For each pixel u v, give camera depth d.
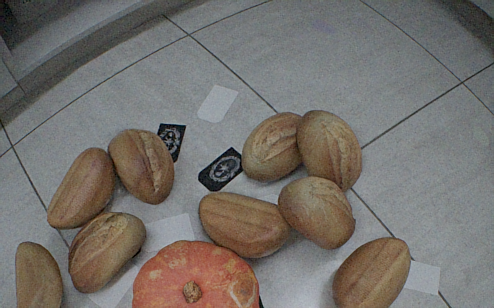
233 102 0.751
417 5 0.859
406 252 0.605
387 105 0.758
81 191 0.620
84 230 0.612
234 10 0.824
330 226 0.570
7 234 0.685
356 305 0.576
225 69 0.773
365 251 0.611
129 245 0.616
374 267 0.594
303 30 0.808
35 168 0.718
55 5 0.697
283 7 0.830
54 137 0.734
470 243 0.690
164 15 0.822
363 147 0.732
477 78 0.795
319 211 0.558
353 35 0.809
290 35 0.802
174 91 0.758
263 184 0.709
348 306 0.580
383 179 0.716
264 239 0.587
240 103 0.751
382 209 0.701
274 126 0.649
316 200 0.556
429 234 0.692
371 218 0.697
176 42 0.794
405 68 0.788
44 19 0.685
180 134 0.731
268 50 0.788
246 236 0.597
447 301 0.664
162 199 0.674
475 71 0.802
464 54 0.816
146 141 0.647
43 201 0.701
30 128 0.741
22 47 0.663
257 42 0.795
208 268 0.572
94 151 0.617
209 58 0.781
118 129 0.736
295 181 0.579
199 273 0.570
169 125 0.736
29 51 0.658
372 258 0.602
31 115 0.750
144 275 0.577
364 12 0.835
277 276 0.671
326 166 0.610
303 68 0.777
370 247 0.613
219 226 0.617
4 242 0.682
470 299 0.664
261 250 0.600
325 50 0.792
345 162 0.612
